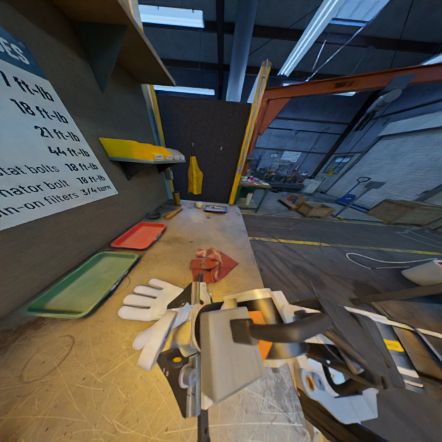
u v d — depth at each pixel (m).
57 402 0.183
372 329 0.136
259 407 0.192
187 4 2.468
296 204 3.319
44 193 0.298
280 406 0.194
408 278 1.350
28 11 0.241
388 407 0.596
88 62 0.349
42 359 0.218
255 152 5.794
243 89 4.289
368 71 3.550
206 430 0.100
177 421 0.177
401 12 2.322
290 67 2.738
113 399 0.188
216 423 0.178
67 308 0.287
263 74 1.247
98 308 0.294
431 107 2.983
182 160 0.741
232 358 0.059
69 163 0.337
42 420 0.170
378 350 0.109
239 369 0.057
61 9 0.280
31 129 0.264
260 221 2.388
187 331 0.269
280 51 3.211
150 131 0.671
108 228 0.496
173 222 0.702
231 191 2.411
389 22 2.475
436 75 1.564
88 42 0.324
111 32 0.311
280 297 0.116
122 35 0.313
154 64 0.426
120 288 0.341
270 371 0.226
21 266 0.280
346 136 4.964
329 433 0.294
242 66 2.567
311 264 1.437
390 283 1.277
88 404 0.183
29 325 0.257
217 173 2.187
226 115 1.581
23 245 0.279
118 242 0.490
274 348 0.087
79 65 0.330
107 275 0.371
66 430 0.165
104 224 0.475
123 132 0.499
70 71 0.314
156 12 1.650
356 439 0.247
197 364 0.127
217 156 1.968
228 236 0.617
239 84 2.759
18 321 0.261
